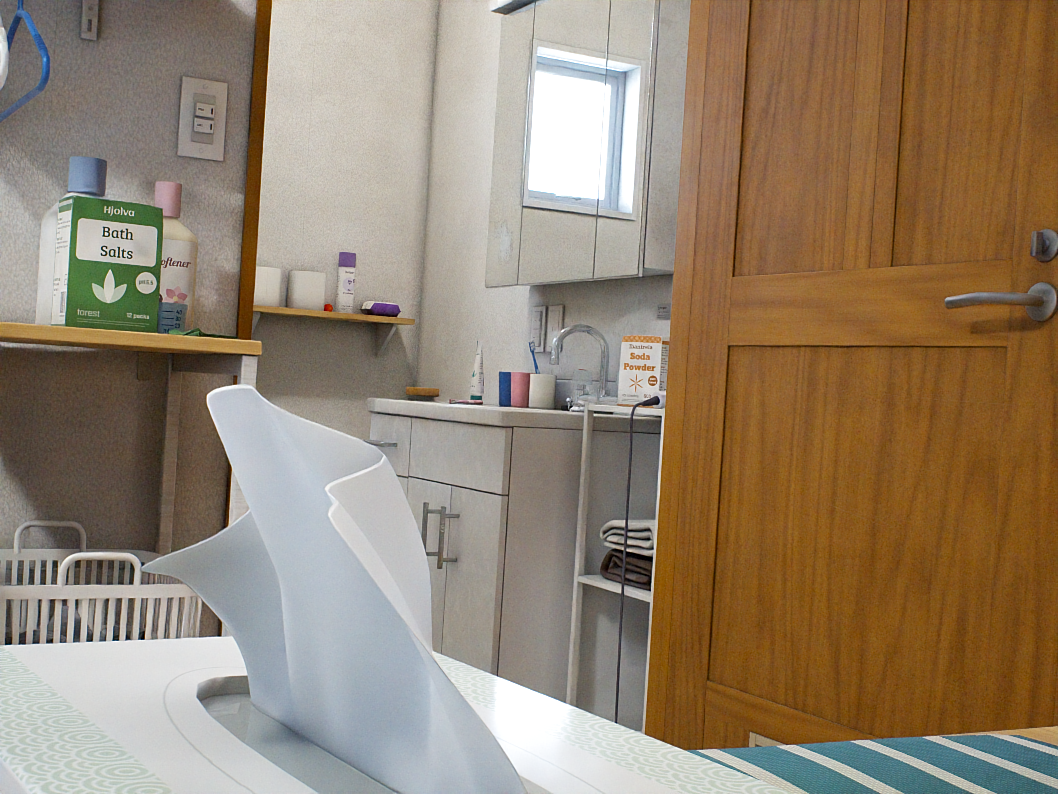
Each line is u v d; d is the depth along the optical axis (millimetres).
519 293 3905
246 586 276
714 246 2524
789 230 2357
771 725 2326
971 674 1975
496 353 4010
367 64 4388
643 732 2732
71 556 1707
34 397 2060
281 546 242
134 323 1849
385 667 234
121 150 2106
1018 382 1925
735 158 2485
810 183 2318
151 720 258
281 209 4275
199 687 292
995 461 1958
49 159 2059
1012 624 1913
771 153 2408
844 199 2241
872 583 2150
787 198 2366
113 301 1832
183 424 2163
